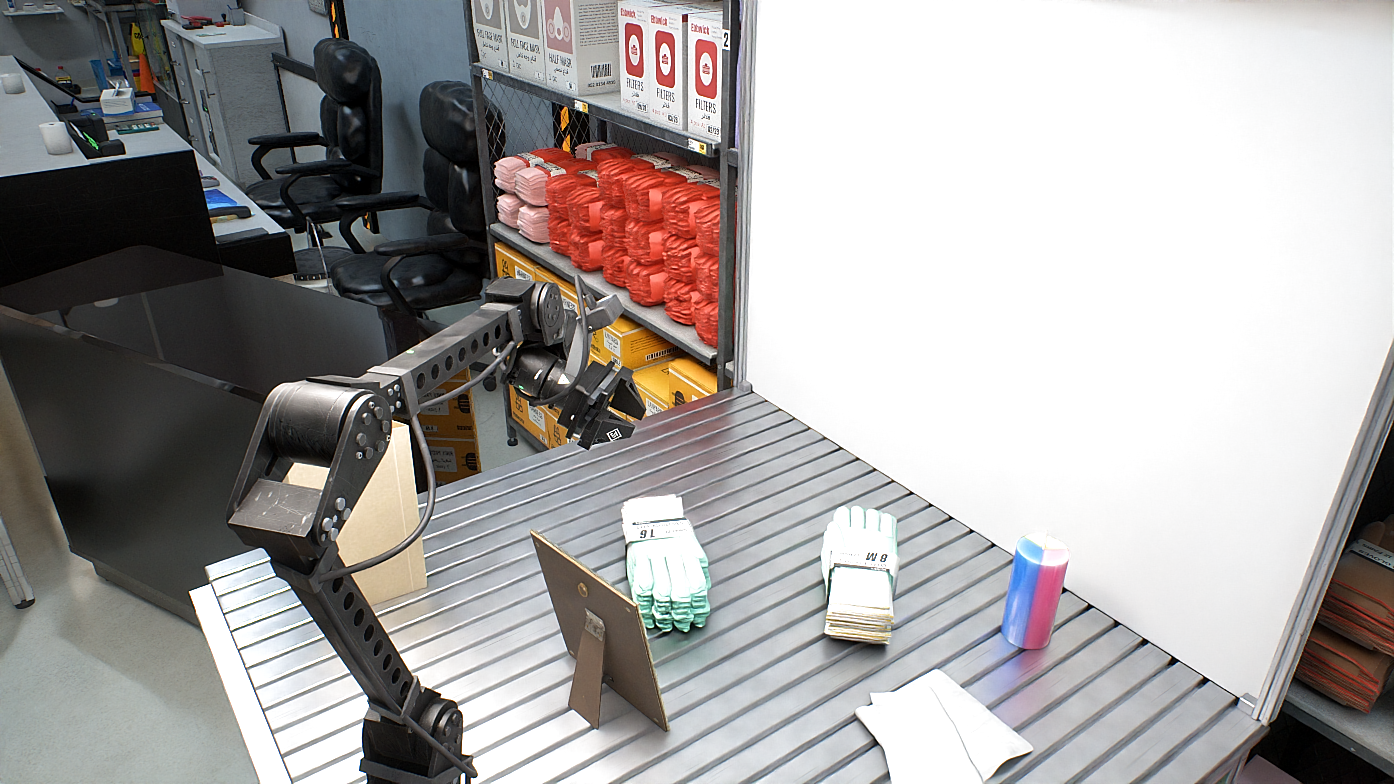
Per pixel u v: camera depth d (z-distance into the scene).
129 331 2.222
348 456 0.765
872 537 1.460
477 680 1.306
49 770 2.199
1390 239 0.996
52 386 2.397
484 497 1.685
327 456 0.773
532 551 1.553
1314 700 1.317
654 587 1.366
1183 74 1.123
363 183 4.400
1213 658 1.300
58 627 2.611
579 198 2.595
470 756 1.052
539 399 1.209
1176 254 1.189
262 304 2.362
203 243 2.986
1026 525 1.508
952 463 1.605
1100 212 1.258
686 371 2.387
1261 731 1.250
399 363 0.903
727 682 1.305
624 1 2.169
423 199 3.853
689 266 2.302
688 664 1.334
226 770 2.201
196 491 2.262
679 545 1.440
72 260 2.791
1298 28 1.013
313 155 5.826
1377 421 1.034
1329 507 1.120
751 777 1.171
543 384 1.220
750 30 1.705
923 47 1.421
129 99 4.322
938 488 1.649
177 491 2.307
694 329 2.365
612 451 1.819
